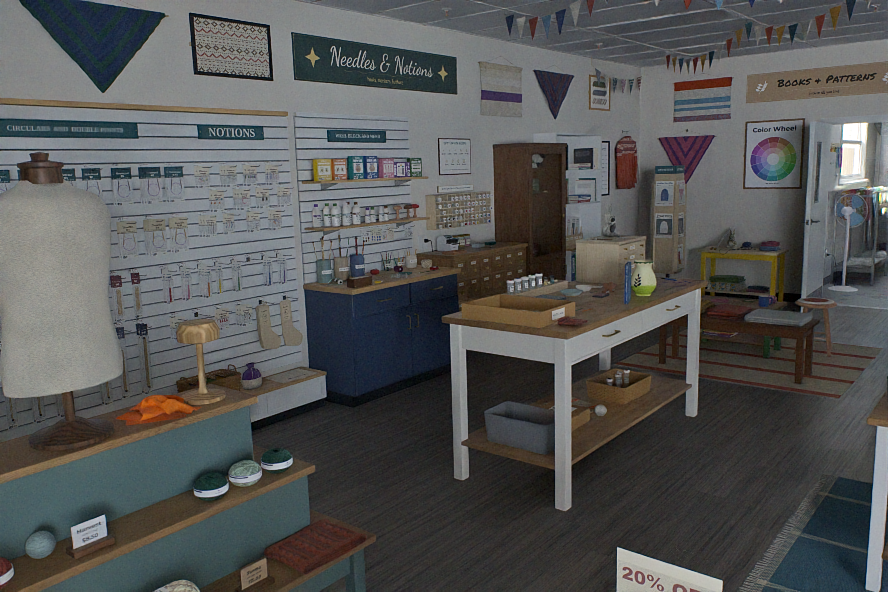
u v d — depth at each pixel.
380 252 6.042
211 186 4.763
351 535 2.442
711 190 9.131
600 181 8.312
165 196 4.525
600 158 8.270
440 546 3.340
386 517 3.634
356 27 5.644
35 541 1.907
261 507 2.363
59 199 1.966
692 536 3.361
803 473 3.994
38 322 1.969
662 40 7.391
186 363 4.732
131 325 4.425
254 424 4.919
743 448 4.364
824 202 8.206
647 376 4.775
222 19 4.727
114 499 2.137
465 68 6.707
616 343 3.945
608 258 4.765
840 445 4.365
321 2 5.283
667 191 8.559
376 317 5.356
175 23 4.503
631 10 5.891
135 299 4.404
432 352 5.885
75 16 4.017
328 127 5.486
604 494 3.814
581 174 8.446
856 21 6.676
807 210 7.678
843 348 6.540
